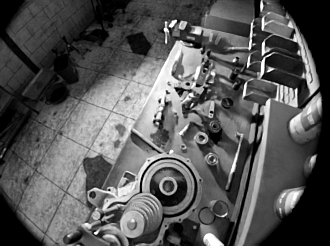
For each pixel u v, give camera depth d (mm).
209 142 919
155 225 435
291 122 293
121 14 3327
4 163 1947
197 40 1261
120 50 2727
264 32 971
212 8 1540
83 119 2140
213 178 824
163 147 936
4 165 1932
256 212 241
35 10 2067
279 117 316
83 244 303
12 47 1965
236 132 912
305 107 479
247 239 222
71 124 2125
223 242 669
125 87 2321
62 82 2399
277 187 254
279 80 560
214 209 746
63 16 2604
